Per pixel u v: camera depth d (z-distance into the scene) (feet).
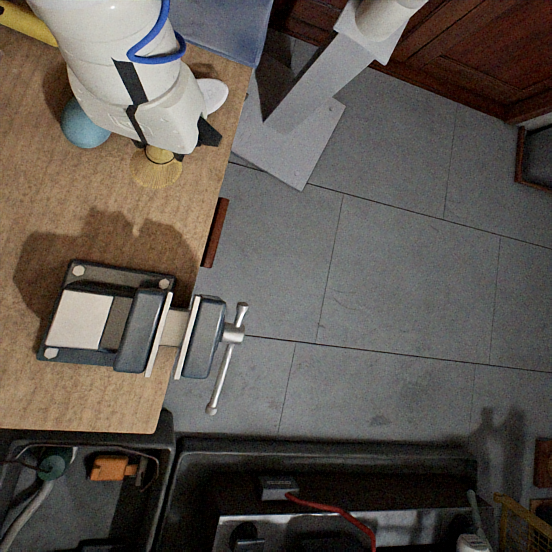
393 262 5.780
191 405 4.500
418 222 6.053
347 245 5.544
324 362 5.161
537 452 6.160
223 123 2.199
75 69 0.943
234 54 2.262
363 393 5.296
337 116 5.757
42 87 1.894
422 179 6.205
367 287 5.560
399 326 5.655
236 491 4.078
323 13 5.549
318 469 4.806
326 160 5.625
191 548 4.186
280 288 5.093
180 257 2.008
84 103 1.207
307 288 5.229
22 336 1.718
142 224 1.966
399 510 4.286
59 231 1.829
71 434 3.490
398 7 2.638
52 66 1.924
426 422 5.581
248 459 4.529
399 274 5.787
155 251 1.969
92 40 0.818
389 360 5.514
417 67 6.432
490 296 6.355
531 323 6.592
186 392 4.502
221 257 4.877
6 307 1.713
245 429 4.676
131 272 1.880
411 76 6.440
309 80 3.876
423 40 5.729
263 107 5.346
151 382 1.875
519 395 6.268
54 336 1.573
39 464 3.558
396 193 5.983
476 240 6.424
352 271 5.511
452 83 6.752
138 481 3.940
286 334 5.031
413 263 5.906
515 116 6.840
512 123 7.044
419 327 5.776
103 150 1.951
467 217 6.426
